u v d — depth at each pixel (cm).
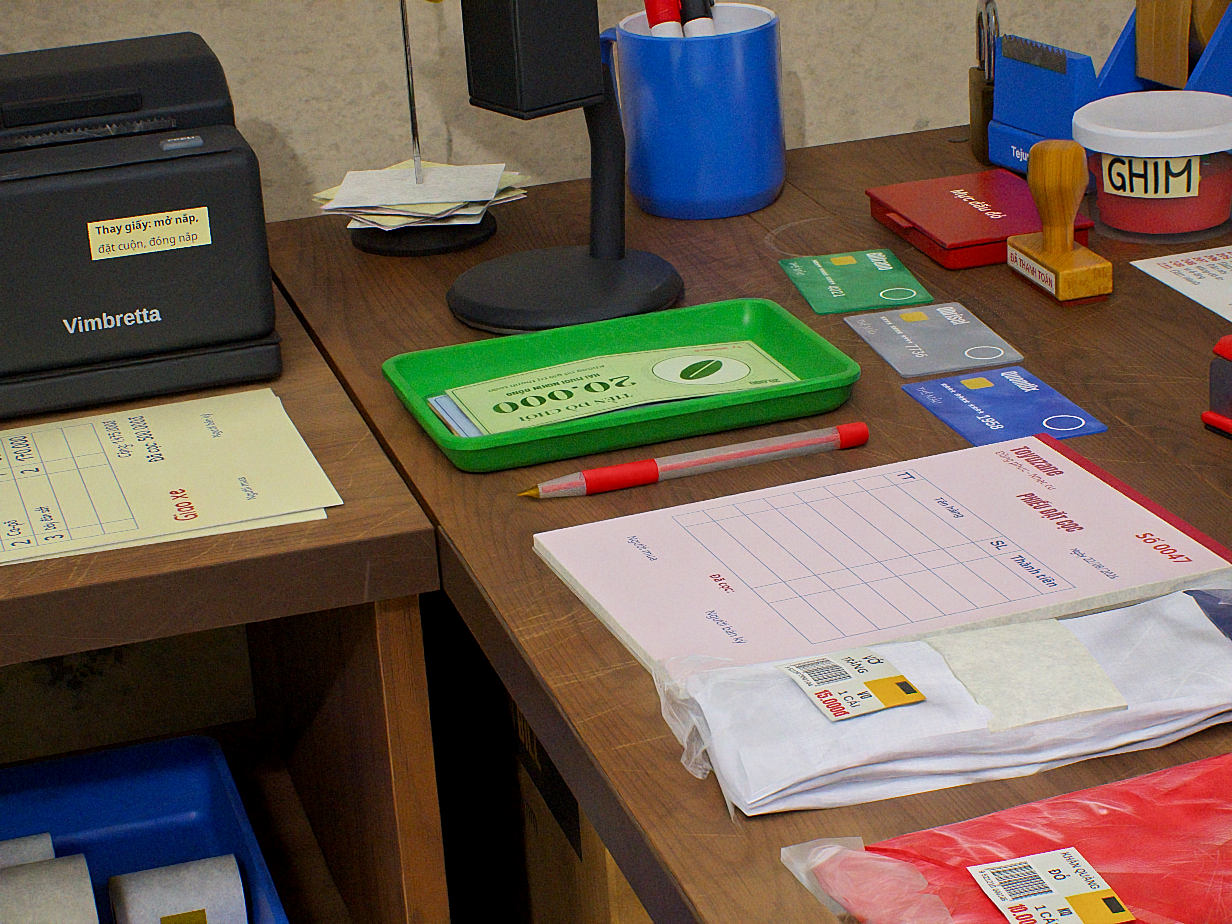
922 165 155.1
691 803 89.6
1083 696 90.6
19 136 128.3
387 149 158.0
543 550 108.2
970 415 119.2
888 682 91.4
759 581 103.6
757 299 129.7
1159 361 124.1
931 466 112.8
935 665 92.6
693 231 146.6
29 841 136.0
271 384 129.0
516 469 117.2
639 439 118.1
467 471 116.9
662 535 108.1
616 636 101.4
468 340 132.9
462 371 126.5
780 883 84.7
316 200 148.8
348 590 111.8
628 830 89.3
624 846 90.2
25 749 163.2
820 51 163.0
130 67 131.1
